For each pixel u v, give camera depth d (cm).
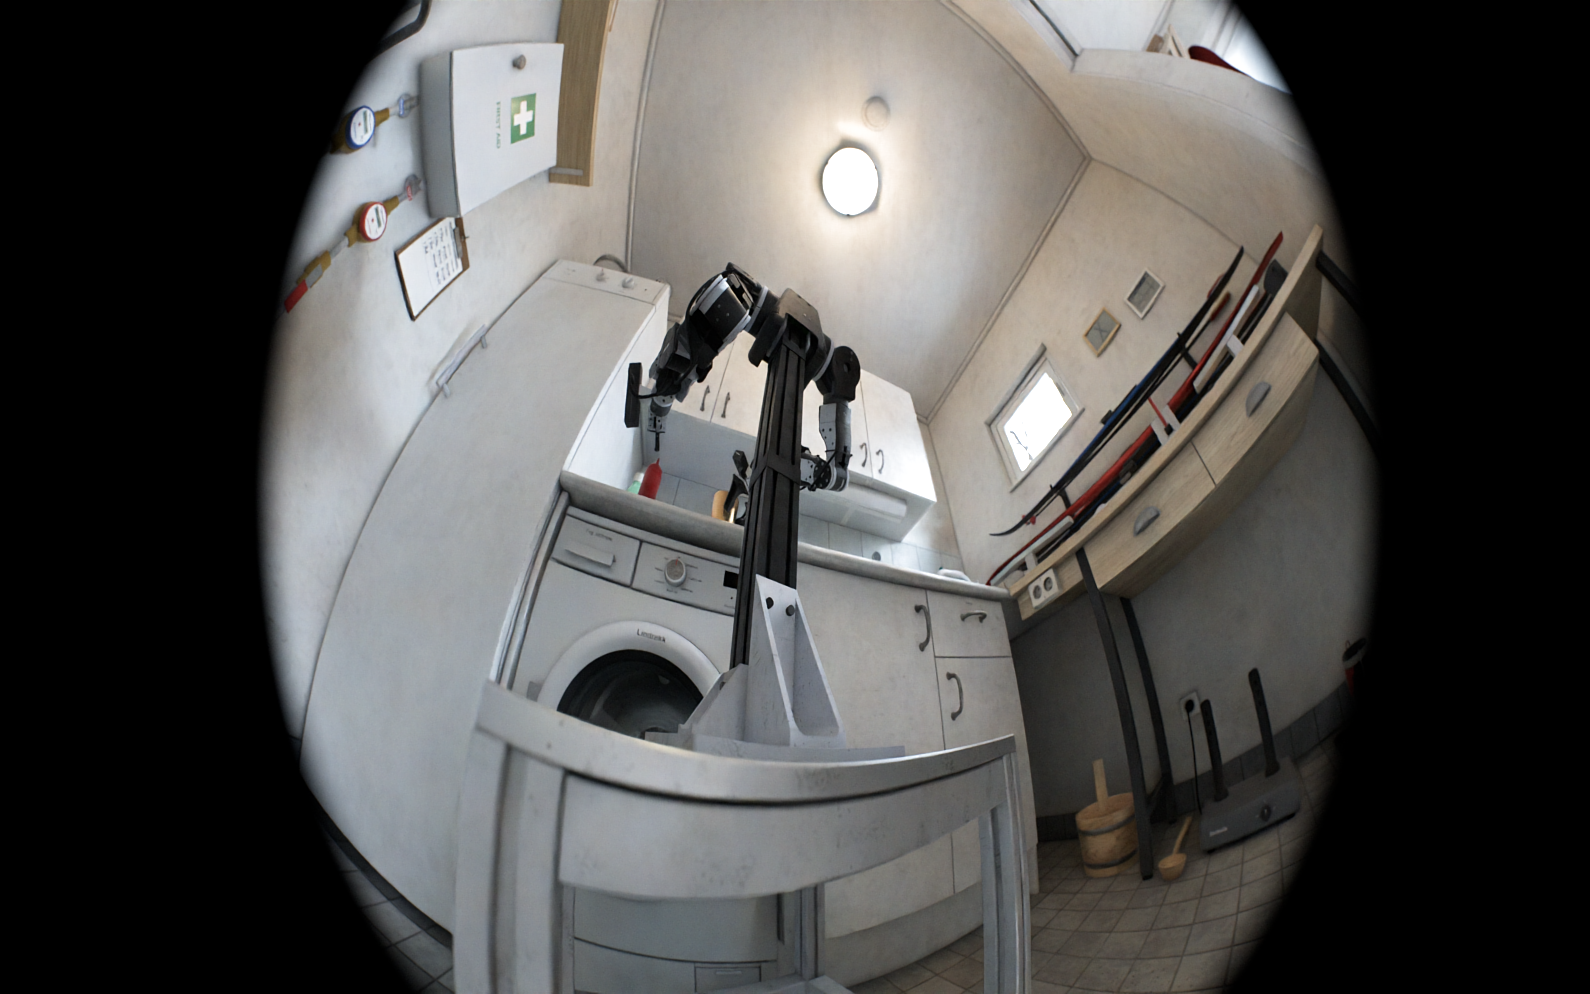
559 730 8.1
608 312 92.4
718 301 44.7
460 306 51.1
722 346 49.5
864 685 71.6
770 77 107.8
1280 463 32.2
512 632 44.1
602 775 8.4
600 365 80.5
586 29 40.9
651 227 155.2
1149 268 85.0
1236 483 40.0
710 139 126.8
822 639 73.5
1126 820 46.7
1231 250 42.7
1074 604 114.9
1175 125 35.5
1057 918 38.9
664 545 69.9
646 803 9.1
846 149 132.0
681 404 120.3
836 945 42.8
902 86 109.7
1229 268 41.4
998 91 102.1
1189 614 62.7
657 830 8.8
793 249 173.4
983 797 20.9
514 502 52.2
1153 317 85.7
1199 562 62.2
